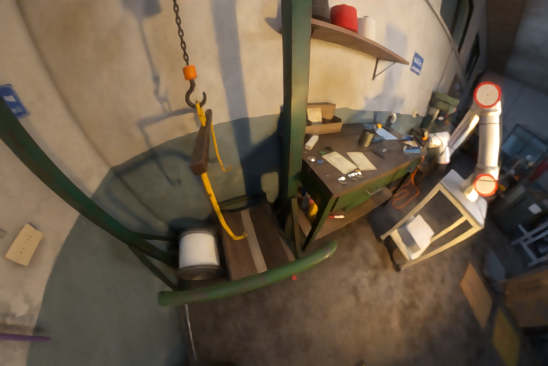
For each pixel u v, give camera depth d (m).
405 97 0.913
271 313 0.744
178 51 0.342
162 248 0.856
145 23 0.196
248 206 1.249
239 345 0.576
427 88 0.886
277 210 1.128
